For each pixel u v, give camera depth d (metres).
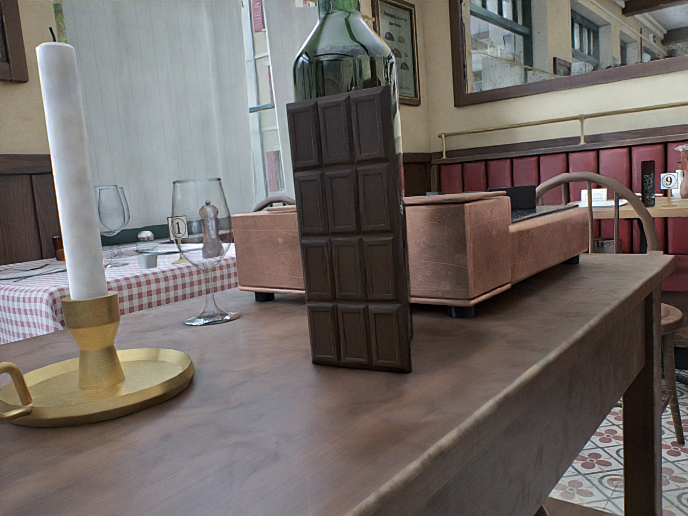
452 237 0.470
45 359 0.461
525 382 0.336
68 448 0.286
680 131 2.793
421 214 0.484
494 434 0.301
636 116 2.920
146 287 1.189
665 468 1.719
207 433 0.291
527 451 0.410
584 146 2.969
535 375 0.347
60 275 1.305
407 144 3.446
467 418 0.284
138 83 1.997
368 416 0.296
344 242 0.360
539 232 0.587
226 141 2.311
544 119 3.198
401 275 0.347
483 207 0.482
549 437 0.446
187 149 2.167
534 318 0.468
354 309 0.364
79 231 0.346
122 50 1.945
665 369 1.813
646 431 0.735
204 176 2.184
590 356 0.530
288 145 2.564
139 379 0.370
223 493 0.230
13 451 0.287
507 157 3.230
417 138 3.534
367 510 0.215
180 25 2.115
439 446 0.260
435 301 0.489
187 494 0.232
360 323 0.365
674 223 2.776
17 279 1.287
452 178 3.451
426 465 0.247
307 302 0.384
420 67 3.546
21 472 0.263
